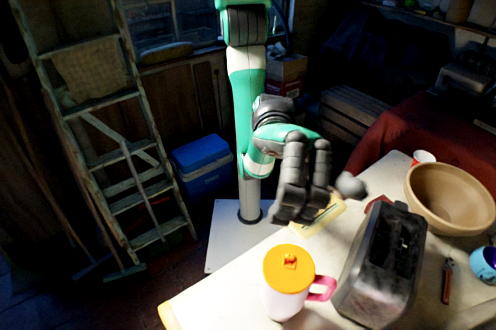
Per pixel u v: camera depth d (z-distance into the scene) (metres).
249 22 0.616
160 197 1.964
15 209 1.512
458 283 0.612
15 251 1.675
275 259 0.473
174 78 1.820
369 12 1.814
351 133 1.892
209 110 2.118
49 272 1.566
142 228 1.852
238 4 0.607
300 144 0.259
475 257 0.617
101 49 1.128
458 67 1.363
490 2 1.497
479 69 1.362
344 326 0.563
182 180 1.803
